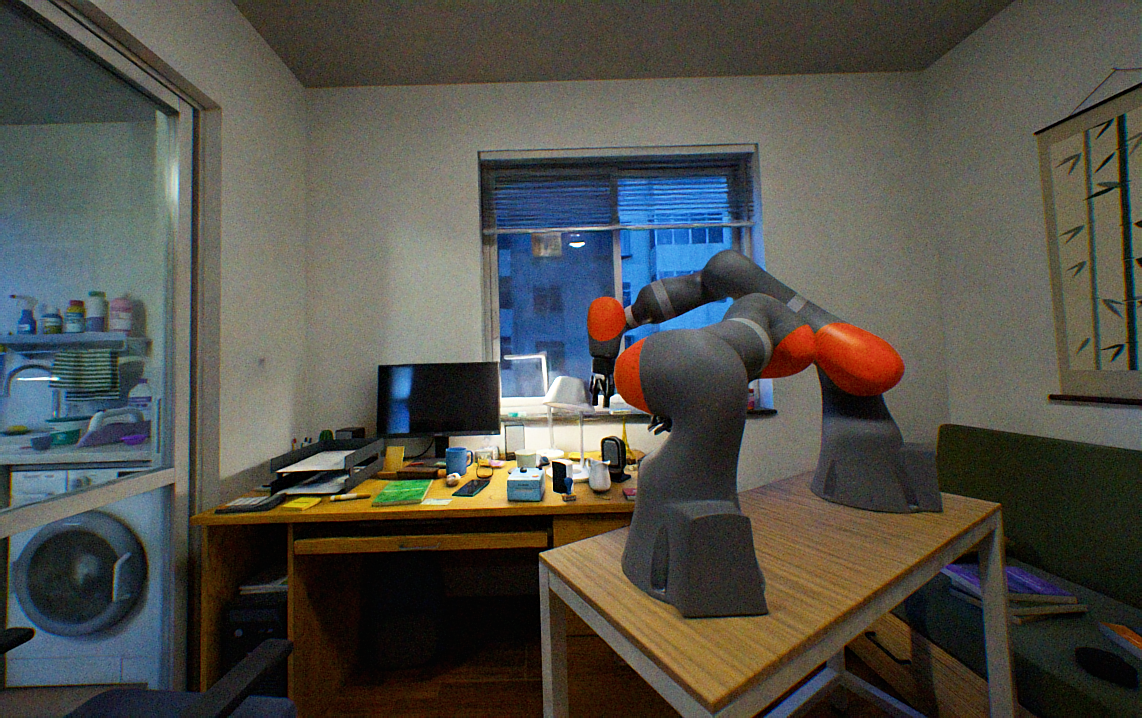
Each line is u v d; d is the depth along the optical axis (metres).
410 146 1.910
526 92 1.924
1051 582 1.224
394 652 1.449
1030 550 1.375
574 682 1.126
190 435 1.323
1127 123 1.270
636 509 0.708
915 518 0.890
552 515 1.167
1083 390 1.392
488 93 1.923
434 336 1.867
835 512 0.938
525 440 1.845
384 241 1.887
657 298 1.193
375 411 1.849
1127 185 1.274
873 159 1.913
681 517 0.610
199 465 1.329
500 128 1.915
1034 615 1.050
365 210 1.894
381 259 1.883
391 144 1.910
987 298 1.687
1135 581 1.135
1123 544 1.167
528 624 1.718
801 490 1.100
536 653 1.544
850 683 1.211
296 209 1.820
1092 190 1.354
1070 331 1.422
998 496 1.490
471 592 1.812
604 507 1.130
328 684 1.323
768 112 1.922
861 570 0.682
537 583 1.814
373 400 1.852
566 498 1.162
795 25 1.645
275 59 1.704
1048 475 1.357
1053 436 1.483
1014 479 1.449
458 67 1.820
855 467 0.980
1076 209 1.396
